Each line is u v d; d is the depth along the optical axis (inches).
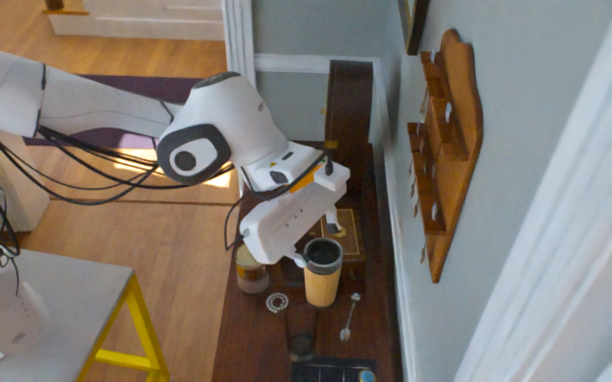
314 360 45.79
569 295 16.64
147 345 64.14
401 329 47.55
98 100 32.67
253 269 47.91
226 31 67.15
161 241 93.59
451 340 30.98
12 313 46.23
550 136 18.93
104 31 142.54
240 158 31.36
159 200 100.67
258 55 69.44
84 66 132.86
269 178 31.16
